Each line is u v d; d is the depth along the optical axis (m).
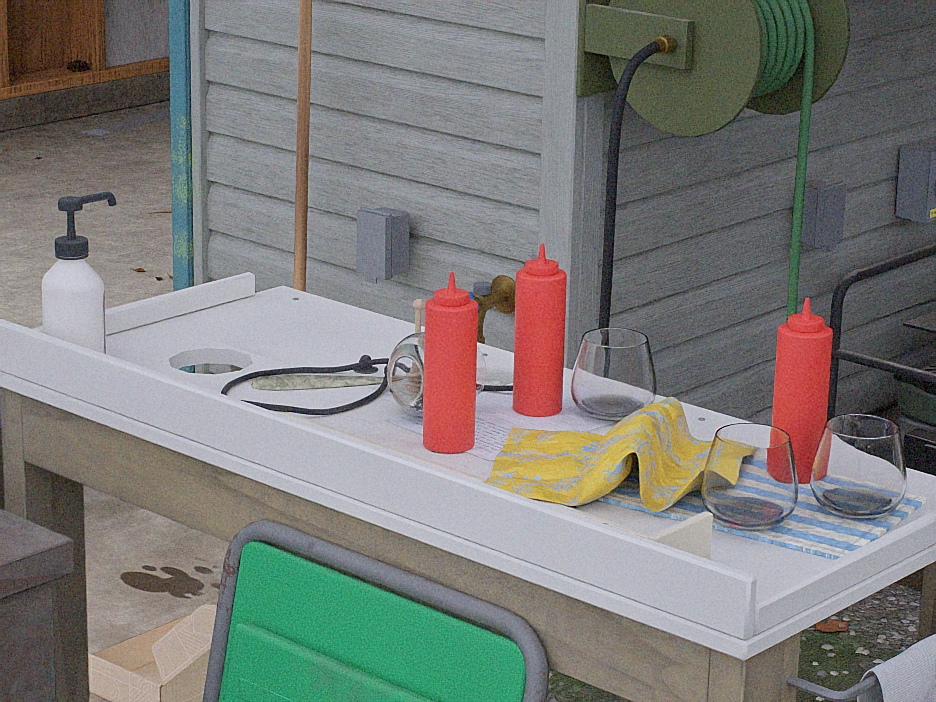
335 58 4.562
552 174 4.230
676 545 2.238
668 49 3.970
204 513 2.608
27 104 7.984
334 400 2.709
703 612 2.142
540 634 2.307
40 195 7.158
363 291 4.631
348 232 4.626
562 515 2.235
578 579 2.237
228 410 2.519
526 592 2.307
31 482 2.829
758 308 4.748
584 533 2.218
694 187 4.516
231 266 4.872
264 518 2.543
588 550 2.219
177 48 4.792
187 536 4.677
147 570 4.515
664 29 3.999
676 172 4.444
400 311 4.575
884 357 5.155
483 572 2.340
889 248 5.071
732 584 2.113
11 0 8.016
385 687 2.375
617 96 3.919
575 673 2.287
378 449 2.388
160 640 3.883
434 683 2.369
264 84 4.691
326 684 2.423
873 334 5.104
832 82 4.134
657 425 2.488
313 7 4.566
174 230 4.918
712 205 4.553
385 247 4.433
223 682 2.561
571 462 2.505
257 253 4.819
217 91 4.798
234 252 4.858
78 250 2.752
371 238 4.451
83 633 2.945
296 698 2.450
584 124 4.199
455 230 4.433
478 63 4.306
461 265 4.442
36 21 8.113
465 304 2.519
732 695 2.162
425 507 2.352
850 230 4.940
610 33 4.077
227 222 4.851
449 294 2.517
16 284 6.275
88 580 4.465
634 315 4.458
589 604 2.255
